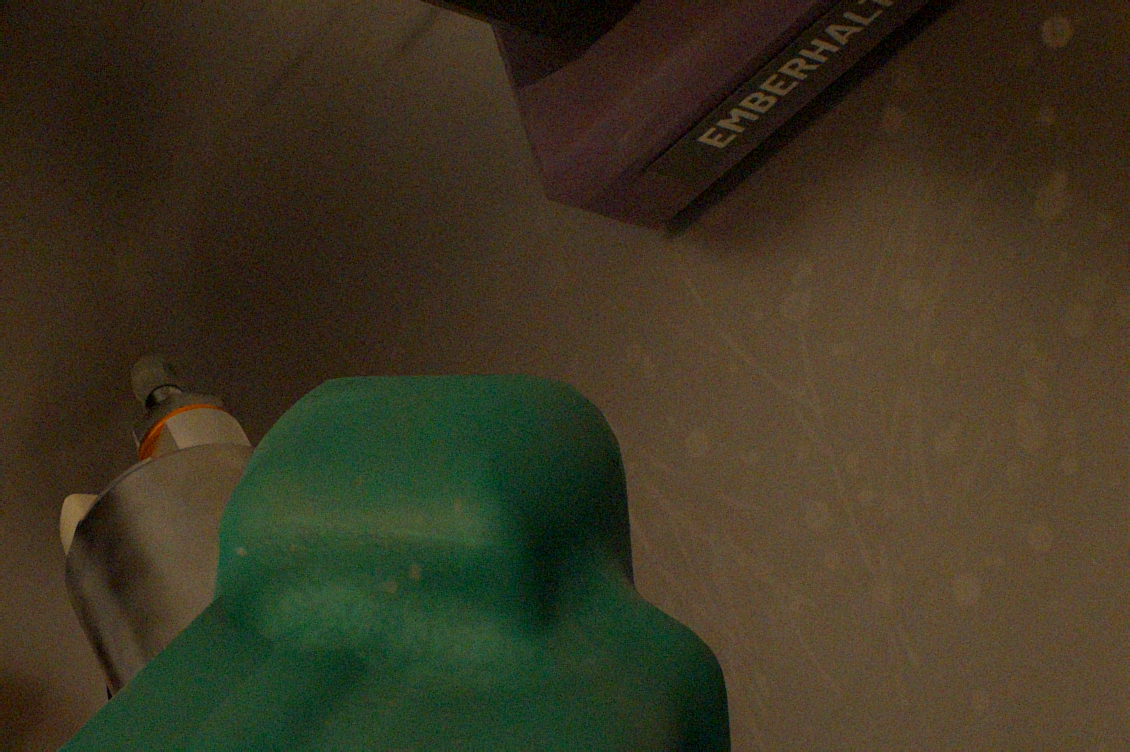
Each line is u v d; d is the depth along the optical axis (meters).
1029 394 0.447
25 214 0.676
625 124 0.485
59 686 0.637
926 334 0.465
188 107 0.632
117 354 0.639
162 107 0.640
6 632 0.656
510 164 0.548
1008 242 0.455
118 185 0.648
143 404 0.628
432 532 0.120
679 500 0.501
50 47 0.679
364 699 0.116
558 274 0.533
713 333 0.501
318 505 0.122
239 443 0.555
